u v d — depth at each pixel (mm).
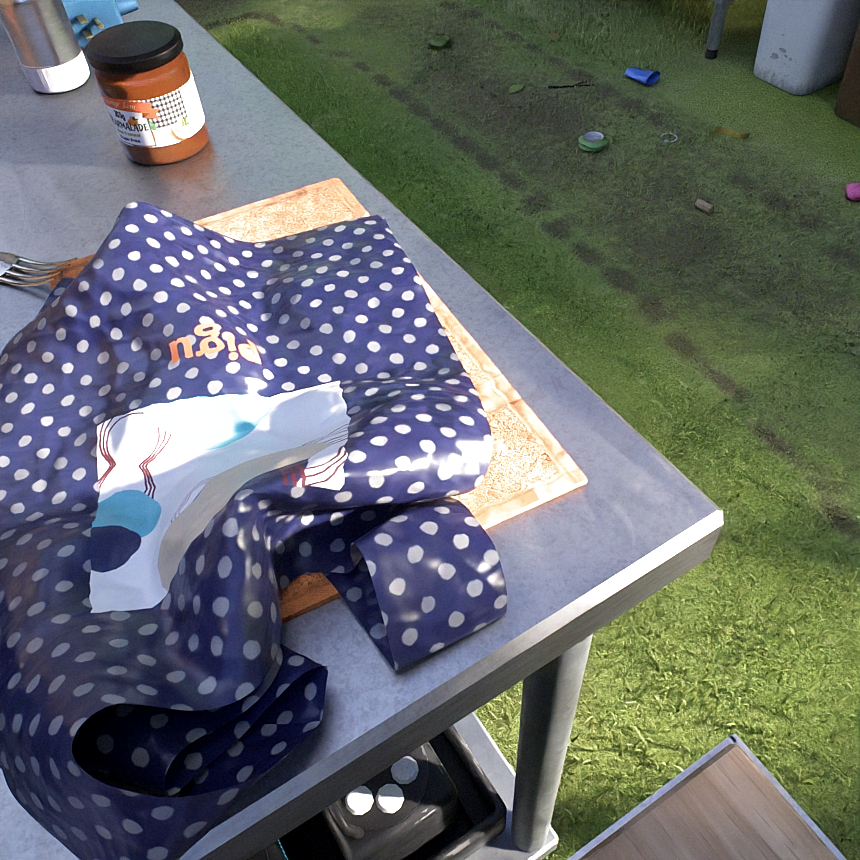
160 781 280
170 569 321
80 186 570
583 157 2153
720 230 1916
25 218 547
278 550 343
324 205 534
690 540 361
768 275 1784
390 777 778
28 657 298
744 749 415
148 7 776
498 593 325
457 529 330
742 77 2404
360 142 2255
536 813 737
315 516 362
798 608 1265
